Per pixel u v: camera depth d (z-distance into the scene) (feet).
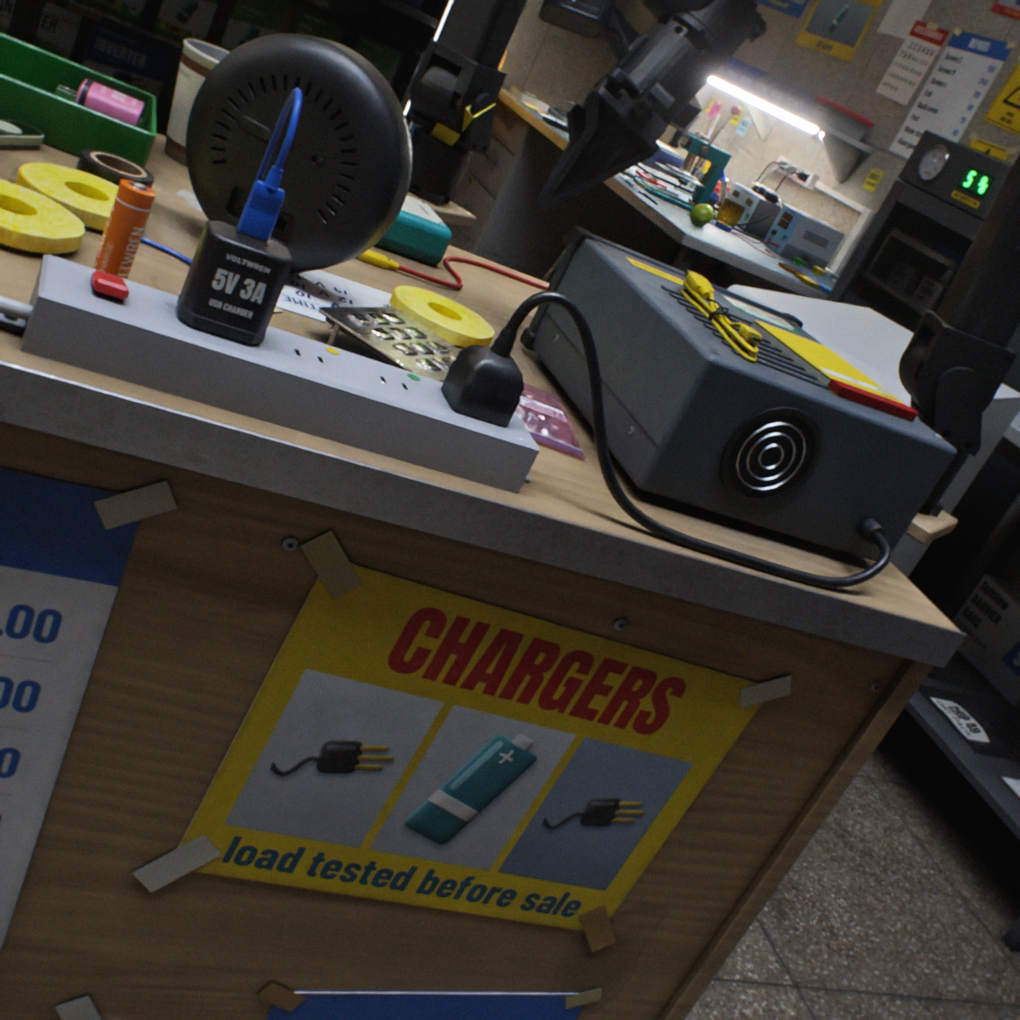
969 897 7.751
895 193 10.624
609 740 2.469
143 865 2.294
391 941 2.601
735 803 2.688
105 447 1.795
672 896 2.794
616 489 2.177
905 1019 6.317
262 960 2.519
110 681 2.062
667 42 2.749
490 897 2.613
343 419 1.955
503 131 15.870
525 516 2.073
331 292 2.697
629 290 2.586
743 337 2.583
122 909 2.336
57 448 1.823
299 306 2.506
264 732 2.208
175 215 2.696
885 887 7.400
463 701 2.305
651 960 2.897
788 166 14.500
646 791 2.580
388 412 1.972
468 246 15.947
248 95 2.475
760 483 2.434
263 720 2.193
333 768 2.299
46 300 1.727
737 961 6.123
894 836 8.027
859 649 2.546
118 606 1.992
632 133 2.717
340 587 2.090
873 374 5.934
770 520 2.493
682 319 2.456
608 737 2.464
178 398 1.850
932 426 3.028
